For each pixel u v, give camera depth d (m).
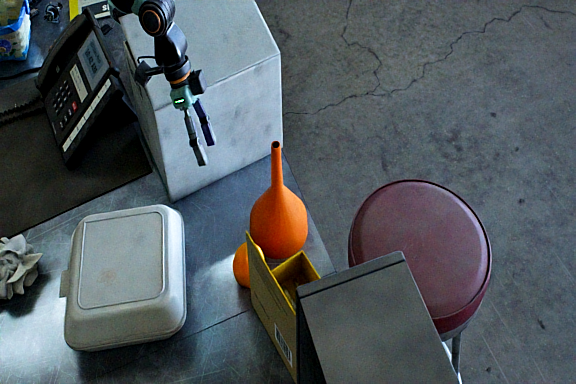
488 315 2.385
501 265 2.507
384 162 2.828
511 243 2.564
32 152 1.468
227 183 1.400
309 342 0.850
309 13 3.446
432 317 1.456
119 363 1.167
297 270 1.253
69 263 1.235
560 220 2.619
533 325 2.356
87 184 1.408
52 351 1.185
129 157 1.449
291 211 1.262
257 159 1.434
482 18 3.373
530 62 3.166
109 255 1.196
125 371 1.158
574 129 2.902
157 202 1.377
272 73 1.319
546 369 2.258
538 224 2.612
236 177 1.409
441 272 1.506
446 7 3.436
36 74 1.625
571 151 2.828
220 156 1.371
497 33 3.300
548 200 2.679
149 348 1.182
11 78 1.617
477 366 2.273
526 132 2.902
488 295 2.433
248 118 1.353
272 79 1.328
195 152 1.080
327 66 3.200
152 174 1.422
